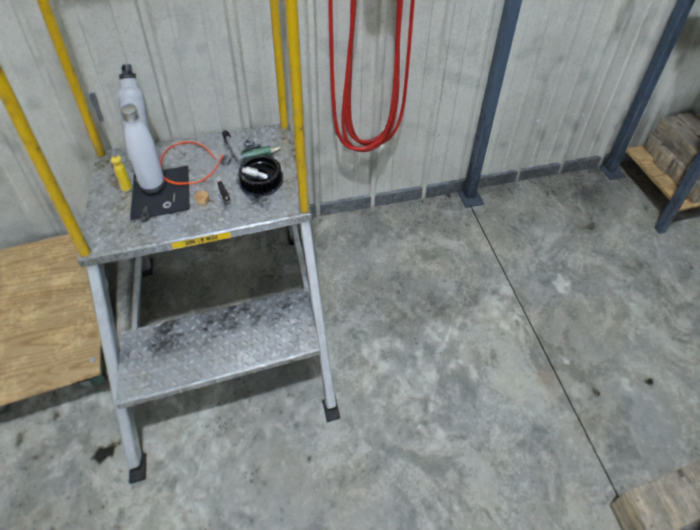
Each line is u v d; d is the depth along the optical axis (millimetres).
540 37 1878
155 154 1327
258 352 1360
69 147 1582
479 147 2057
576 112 2204
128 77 1419
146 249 1264
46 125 1512
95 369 1375
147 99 1562
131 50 1449
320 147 1897
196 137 1580
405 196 2192
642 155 2336
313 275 1442
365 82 1773
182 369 1306
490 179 2295
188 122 1658
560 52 1960
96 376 1384
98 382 1403
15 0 1270
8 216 1671
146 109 1578
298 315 1453
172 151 1524
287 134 1627
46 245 1661
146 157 1298
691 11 2029
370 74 1758
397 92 1731
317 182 1981
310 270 1439
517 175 2336
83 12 1341
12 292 1522
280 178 1460
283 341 1389
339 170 2002
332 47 1560
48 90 1444
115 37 1412
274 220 1358
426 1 1643
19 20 1303
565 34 1910
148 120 1604
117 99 1531
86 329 1458
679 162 2174
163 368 1303
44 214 1711
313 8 1522
